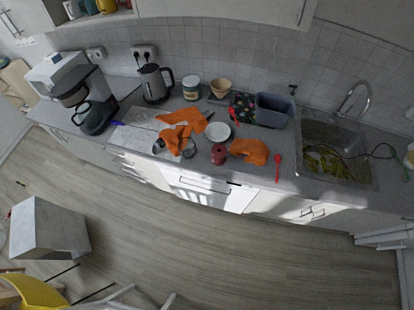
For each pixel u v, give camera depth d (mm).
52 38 1026
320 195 678
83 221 1399
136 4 480
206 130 864
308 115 945
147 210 1523
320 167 915
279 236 1363
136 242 1349
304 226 1394
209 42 856
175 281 1172
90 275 1144
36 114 1043
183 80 938
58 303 600
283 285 1120
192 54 947
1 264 1059
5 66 1236
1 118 1696
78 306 547
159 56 1012
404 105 701
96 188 1635
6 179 1642
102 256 1253
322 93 886
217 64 963
